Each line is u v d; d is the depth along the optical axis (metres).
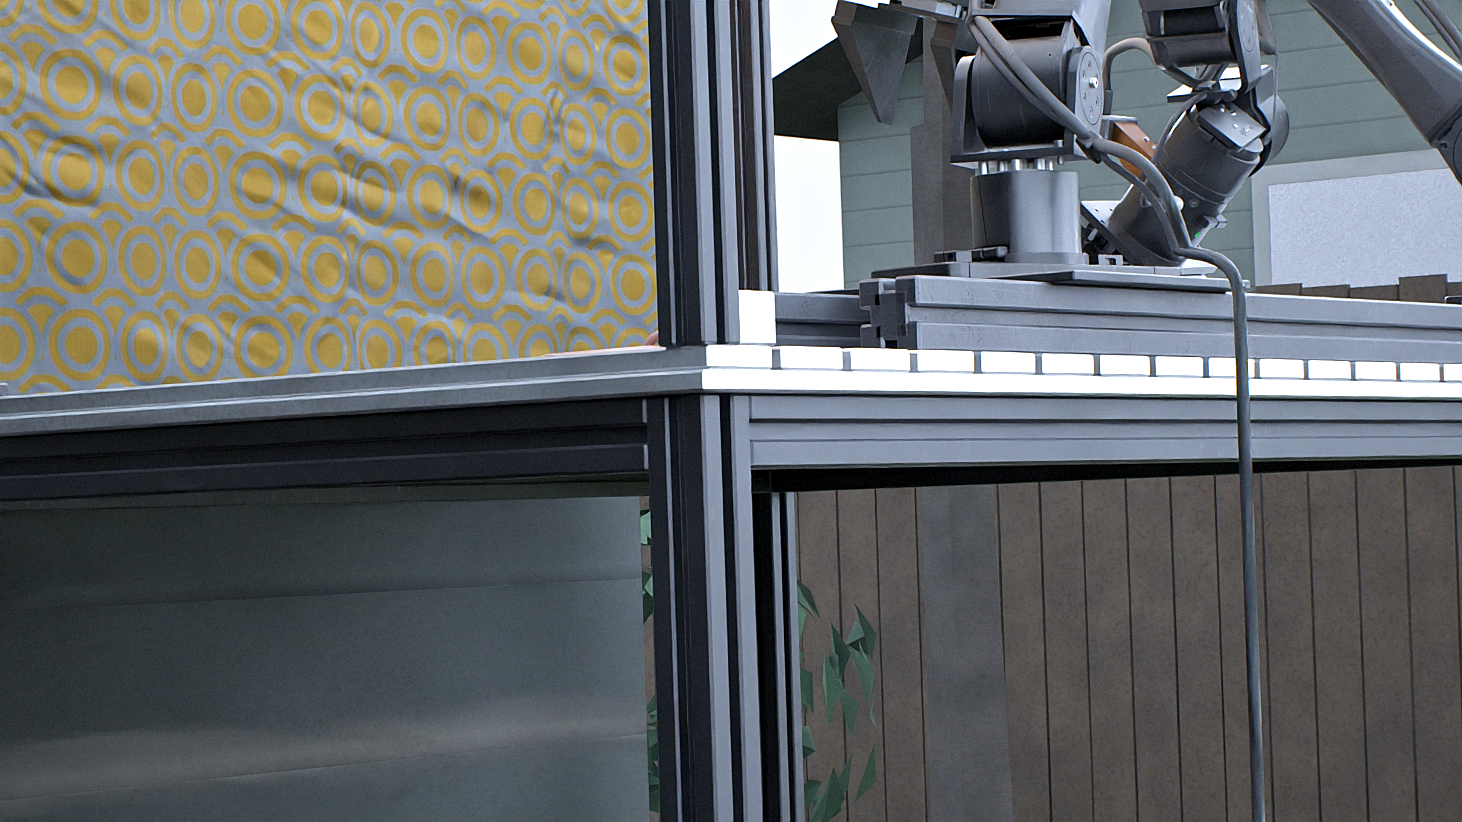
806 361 1.815
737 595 1.782
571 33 3.342
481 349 3.229
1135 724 10.070
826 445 1.842
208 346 2.974
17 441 2.087
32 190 2.830
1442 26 2.635
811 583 10.784
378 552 3.285
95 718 3.016
